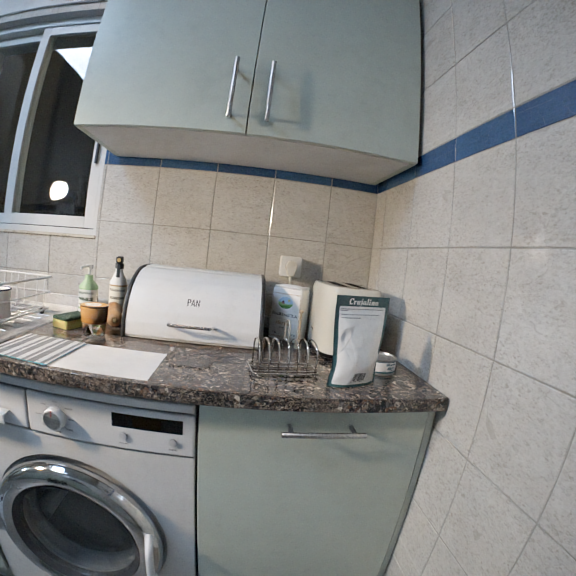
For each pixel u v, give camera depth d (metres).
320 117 0.803
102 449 0.603
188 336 0.845
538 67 0.414
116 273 0.988
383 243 1.094
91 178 1.104
